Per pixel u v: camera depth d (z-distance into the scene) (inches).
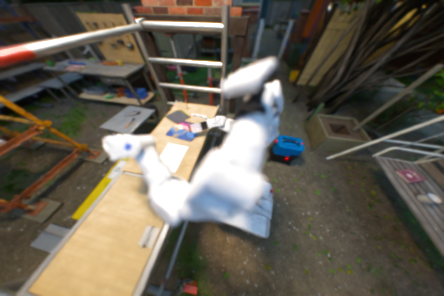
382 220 56.08
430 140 88.14
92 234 24.27
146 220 25.84
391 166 54.30
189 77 156.62
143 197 28.82
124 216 26.30
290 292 42.18
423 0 65.03
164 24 34.76
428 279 44.29
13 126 95.92
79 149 68.43
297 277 44.46
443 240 37.59
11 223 54.76
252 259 47.48
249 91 10.78
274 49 245.43
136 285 20.01
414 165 55.43
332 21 97.74
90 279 20.39
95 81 147.23
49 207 57.64
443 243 37.09
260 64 11.65
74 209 58.48
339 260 47.40
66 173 70.44
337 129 84.78
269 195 50.17
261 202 48.41
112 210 27.03
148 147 18.03
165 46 195.02
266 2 314.59
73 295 19.29
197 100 121.35
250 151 10.88
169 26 34.85
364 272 45.37
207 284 43.31
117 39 84.38
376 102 120.45
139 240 23.70
